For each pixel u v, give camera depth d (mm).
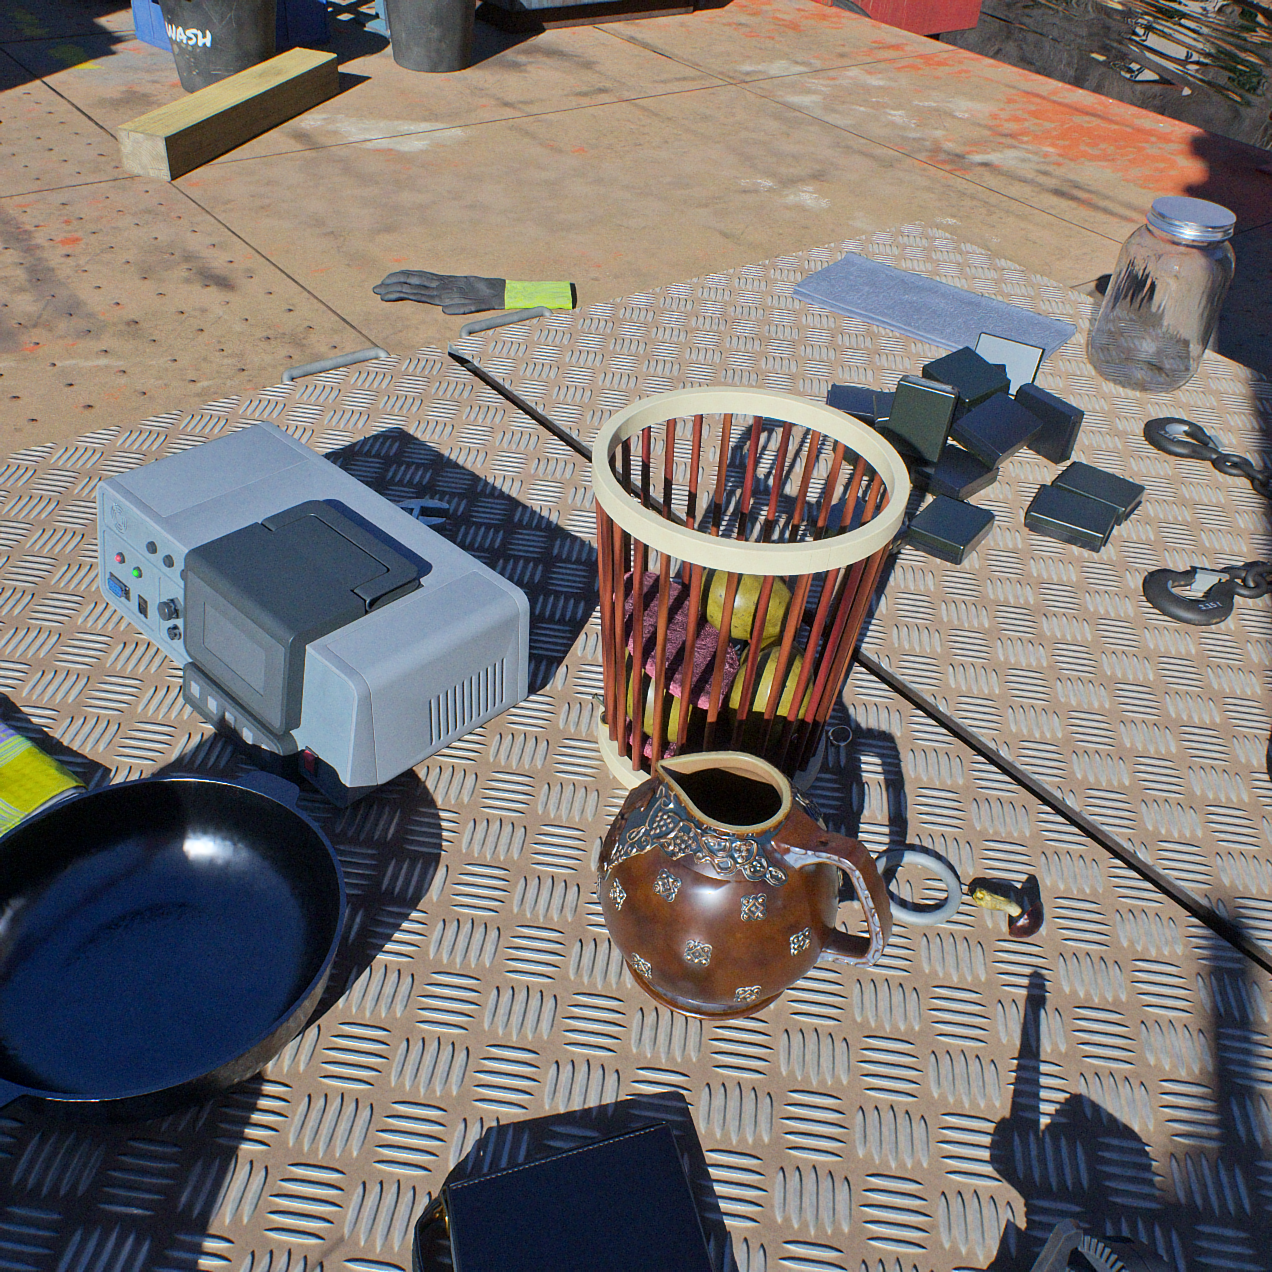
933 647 1325
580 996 958
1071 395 1804
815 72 3544
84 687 1184
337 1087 885
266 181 2589
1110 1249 744
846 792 1148
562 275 2326
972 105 3400
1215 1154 893
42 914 958
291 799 982
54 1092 853
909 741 1208
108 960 946
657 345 1833
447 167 2731
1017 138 3198
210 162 2651
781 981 898
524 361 1764
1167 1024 976
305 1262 791
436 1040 919
